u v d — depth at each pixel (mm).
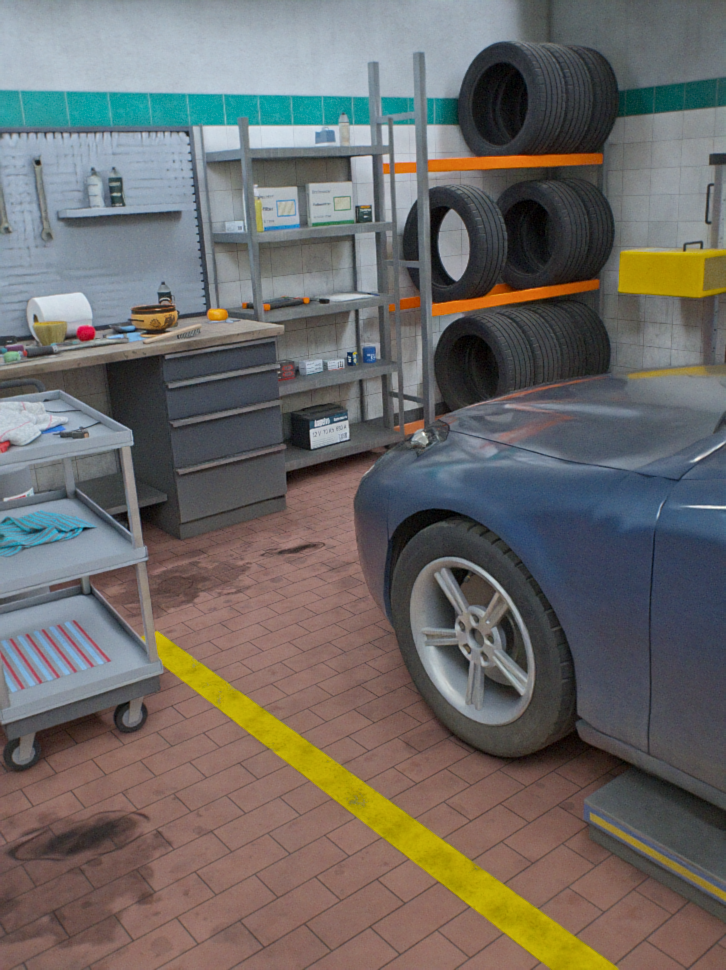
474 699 2528
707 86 5089
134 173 4328
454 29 5351
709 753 1924
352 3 4895
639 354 5836
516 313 5535
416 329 5650
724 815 2080
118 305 4416
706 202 5063
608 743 2150
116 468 4615
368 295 4988
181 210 4513
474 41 5462
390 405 5396
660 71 5294
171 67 4362
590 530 2019
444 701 2599
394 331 5545
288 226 4638
